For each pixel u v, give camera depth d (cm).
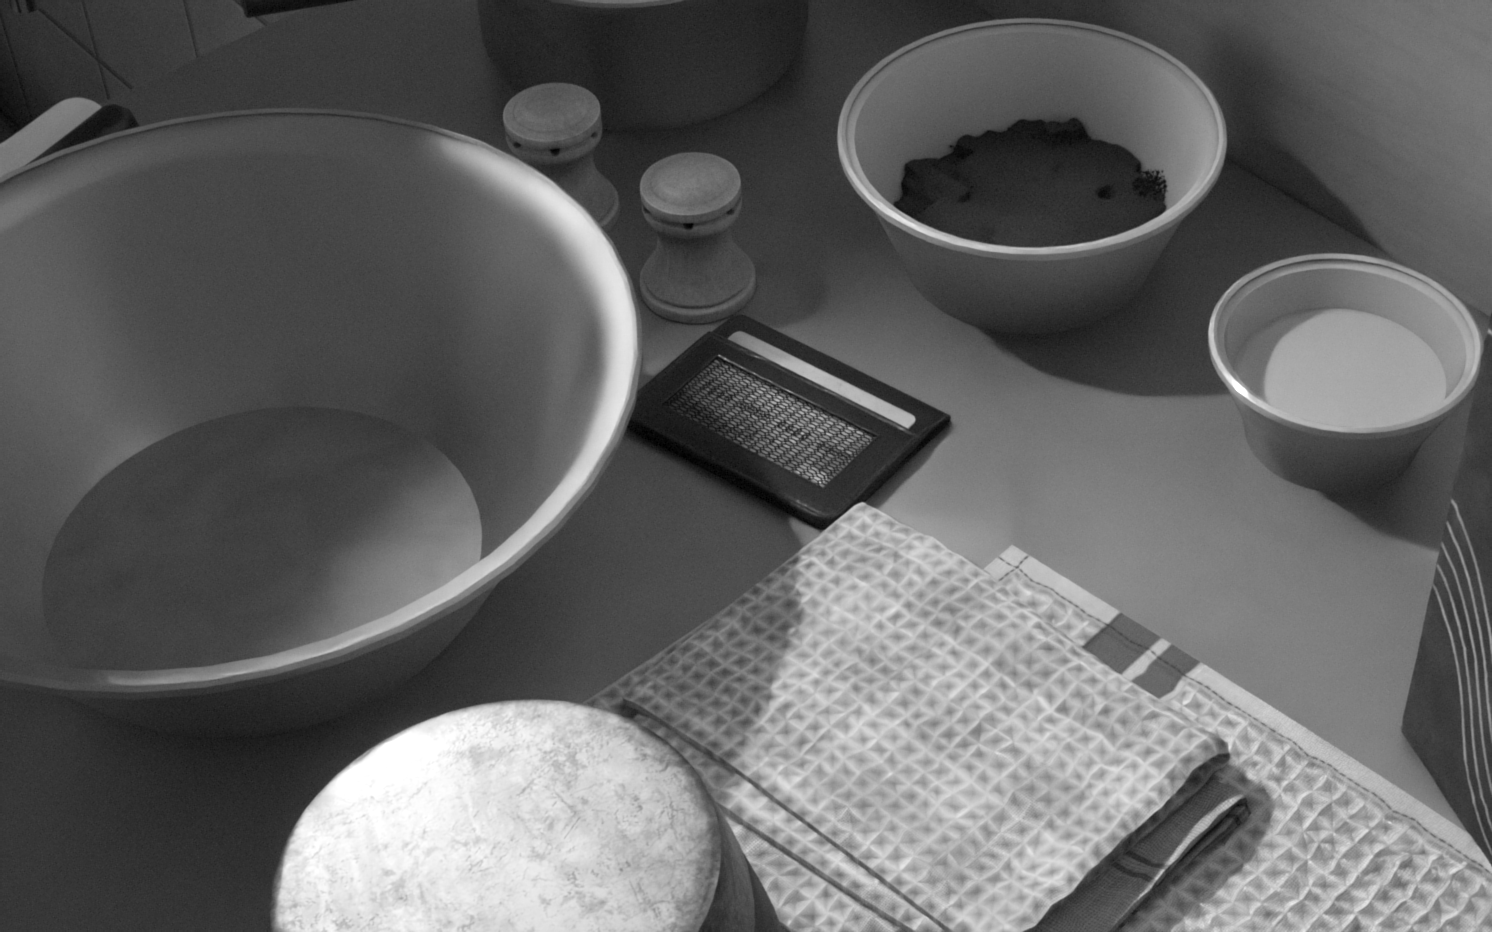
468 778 63.4
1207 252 103.5
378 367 98.0
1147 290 102.0
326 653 77.4
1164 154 102.8
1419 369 94.2
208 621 91.2
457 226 95.2
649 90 108.8
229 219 97.3
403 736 64.7
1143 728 83.5
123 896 83.4
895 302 102.2
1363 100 100.8
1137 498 93.9
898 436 95.7
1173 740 82.8
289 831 85.0
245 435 97.9
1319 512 93.0
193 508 95.3
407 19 117.6
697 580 92.1
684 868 60.6
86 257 96.0
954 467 95.5
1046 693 85.2
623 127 110.6
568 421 88.7
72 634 91.1
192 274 97.5
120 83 215.9
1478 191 98.3
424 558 92.9
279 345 98.6
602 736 63.9
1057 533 92.9
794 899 80.8
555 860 61.2
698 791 62.3
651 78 108.4
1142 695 84.7
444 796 63.1
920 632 87.3
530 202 93.0
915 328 101.0
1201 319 100.6
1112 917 79.7
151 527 94.7
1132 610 90.1
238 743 87.7
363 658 81.6
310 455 97.0
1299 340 95.6
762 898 64.1
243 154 96.7
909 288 102.7
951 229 101.5
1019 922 78.1
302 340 98.5
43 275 95.2
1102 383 98.3
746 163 108.9
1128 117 104.3
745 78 110.2
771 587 90.0
